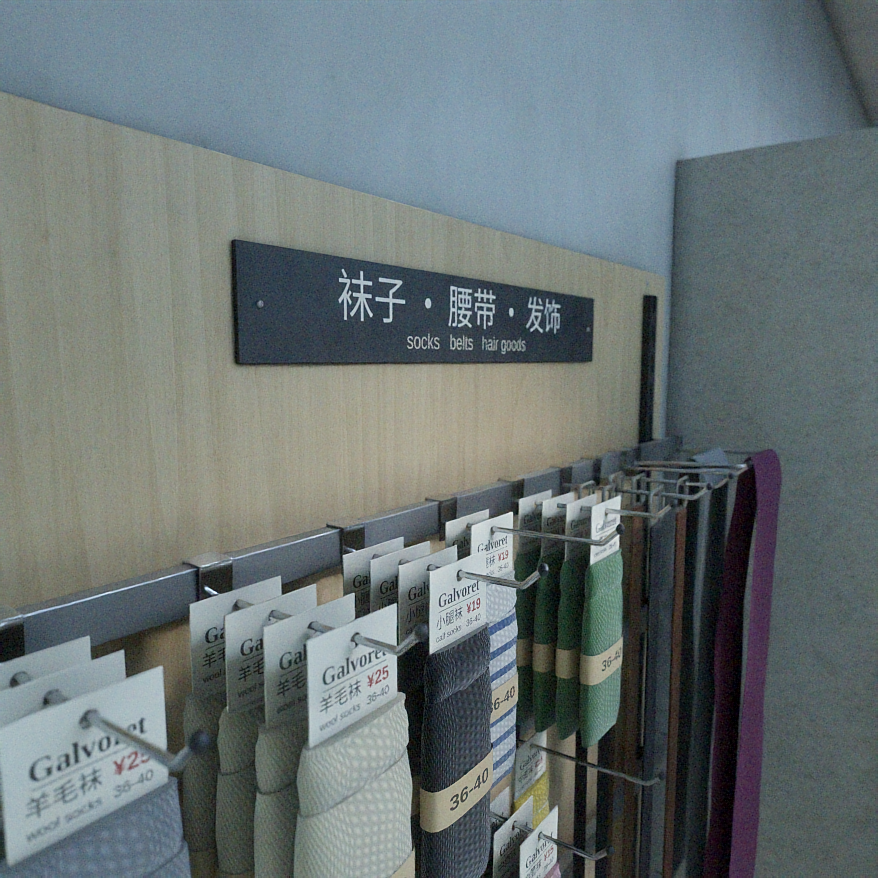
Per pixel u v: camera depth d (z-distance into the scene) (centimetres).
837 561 119.5
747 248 123.3
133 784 32.0
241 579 47.7
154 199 45.9
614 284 106.6
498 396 82.0
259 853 38.6
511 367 83.9
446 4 71.5
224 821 40.3
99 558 44.7
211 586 45.4
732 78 153.8
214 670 43.4
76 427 42.9
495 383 81.3
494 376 81.0
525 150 86.0
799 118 213.0
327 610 41.4
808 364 119.3
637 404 117.9
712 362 128.7
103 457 44.4
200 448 50.1
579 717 71.1
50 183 40.7
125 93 45.5
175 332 47.8
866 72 285.2
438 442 73.1
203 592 45.0
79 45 42.9
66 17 42.2
